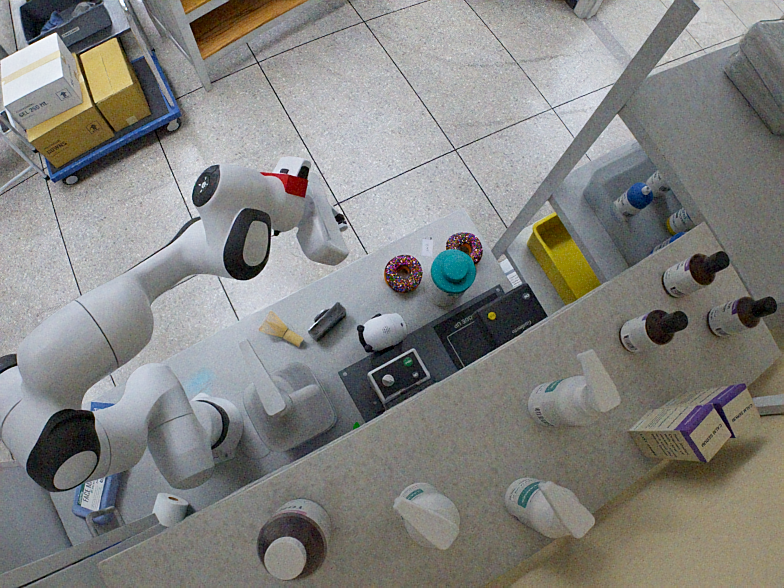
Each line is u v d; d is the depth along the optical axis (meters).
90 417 0.577
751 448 0.436
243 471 1.190
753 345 0.566
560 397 0.441
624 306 0.564
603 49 2.760
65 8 2.281
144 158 2.348
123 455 0.714
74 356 0.537
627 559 0.396
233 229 0.719
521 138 2.532
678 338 0.560
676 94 0.732
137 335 0.605
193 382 1.235
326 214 0.901
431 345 1.301
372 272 1.345
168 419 0.844
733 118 0.734
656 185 1.026
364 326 1.235
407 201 2.387
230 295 2.208
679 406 0.492
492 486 0.503
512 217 2.409
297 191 0.806
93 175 2.305
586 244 1.020
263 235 0.751
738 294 0.582
